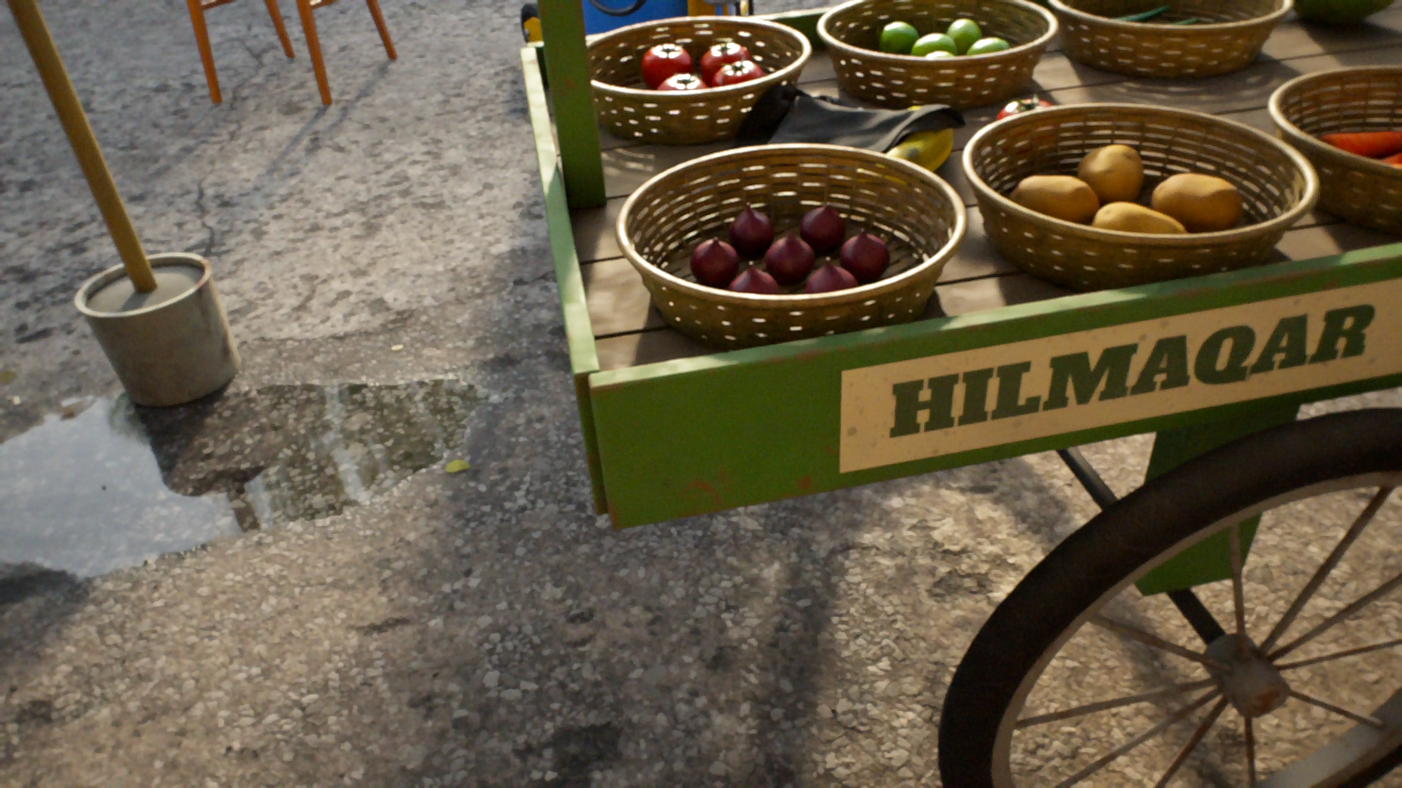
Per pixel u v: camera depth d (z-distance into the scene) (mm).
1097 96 1082
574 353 648
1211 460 713
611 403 624
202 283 1759
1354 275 688
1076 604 735
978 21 1214
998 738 826
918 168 808
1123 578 731
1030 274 784
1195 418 735
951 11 1226
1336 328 712
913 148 909
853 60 1077
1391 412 722
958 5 1269
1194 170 876
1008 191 892
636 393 623
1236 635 883
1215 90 1076
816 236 806
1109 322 667
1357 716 953
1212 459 714
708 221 862
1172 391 714
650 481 665
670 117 1009
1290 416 828
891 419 676
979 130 1024
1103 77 1127
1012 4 1179
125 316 1685
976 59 1019
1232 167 846
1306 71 1107
